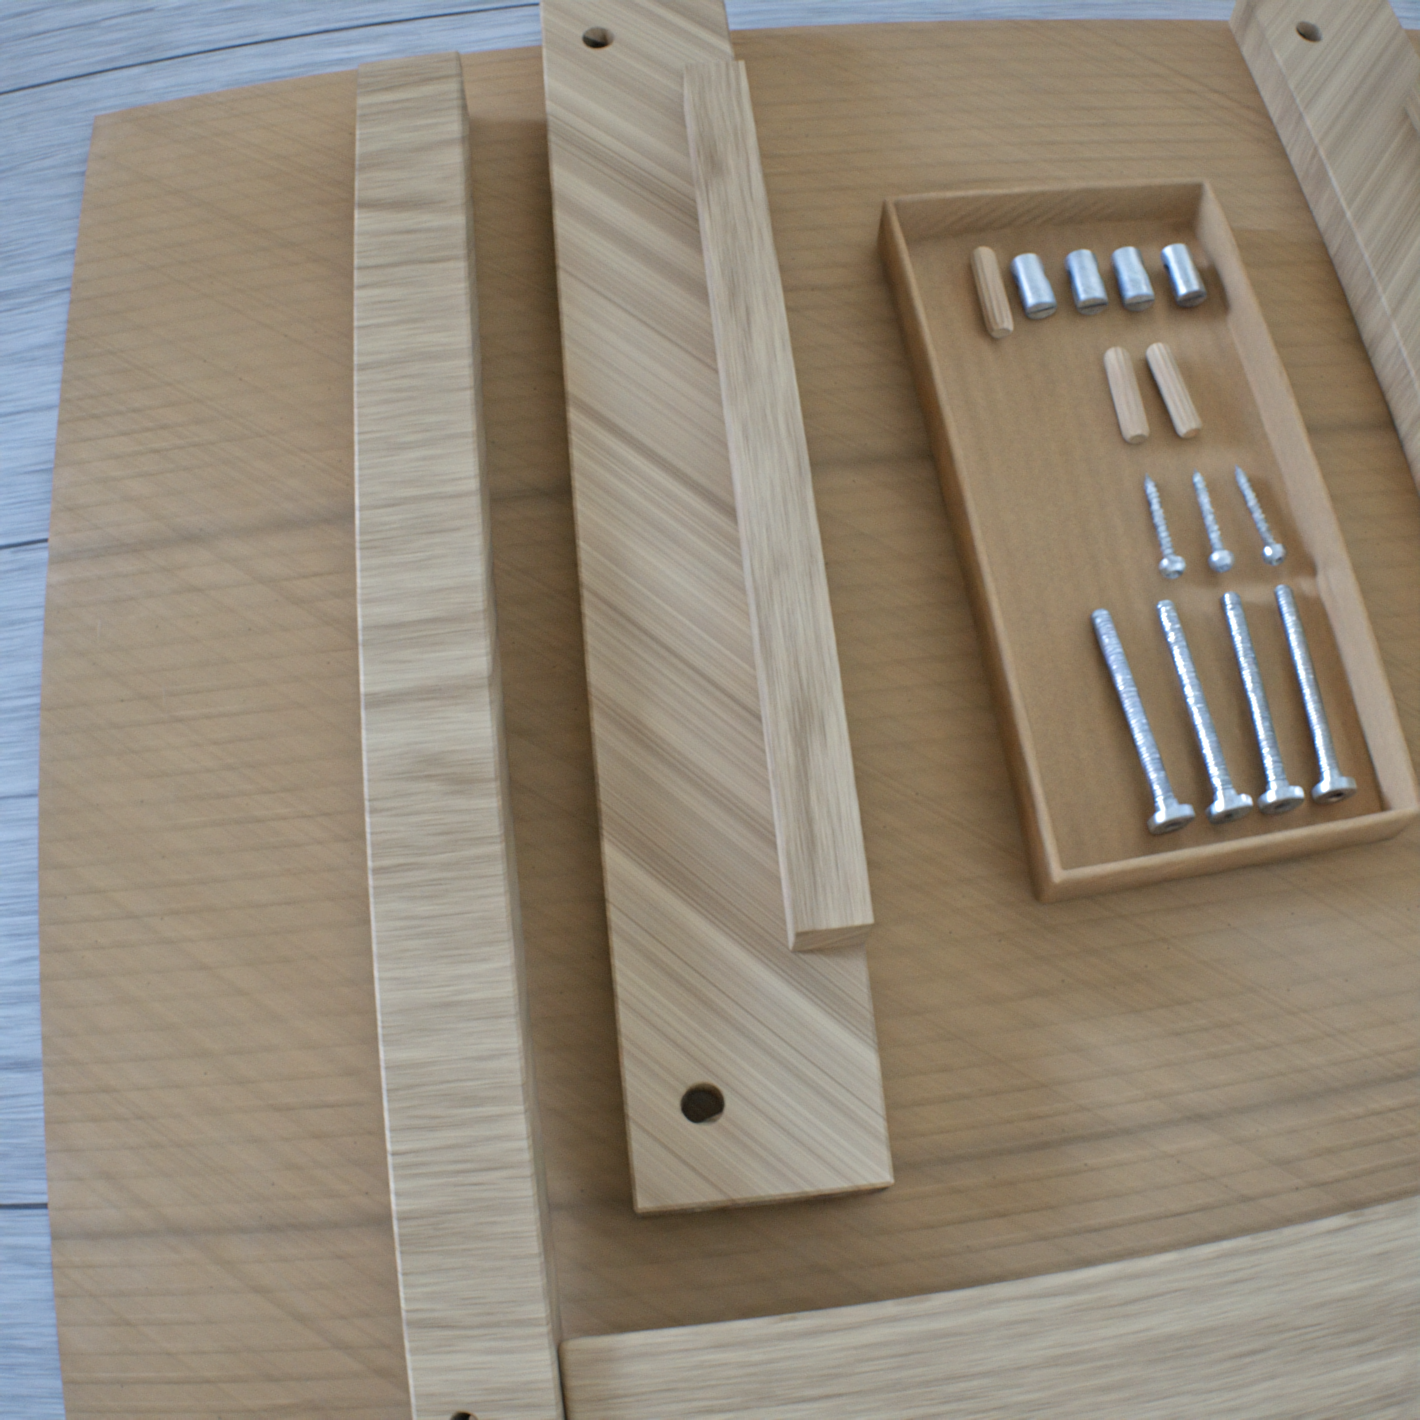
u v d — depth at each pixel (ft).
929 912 1.345
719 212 1.433
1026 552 1.453
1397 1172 1.261
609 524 1.392
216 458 1.500
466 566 1.314
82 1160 1.267
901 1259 1.244
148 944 1.337
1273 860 1.351
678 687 1.339
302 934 1.340
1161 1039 1.305
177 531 1.474
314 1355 1.211
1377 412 1.526
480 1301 1.087
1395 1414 1.055
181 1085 1.293
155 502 1.484
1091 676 1.411
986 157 1.633
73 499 1.486
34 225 1.630
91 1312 1.218
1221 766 1.352
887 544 1.466
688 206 1.515
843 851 1.222
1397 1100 1.283
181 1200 1.256
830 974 1.255
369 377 1.389
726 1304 1.231
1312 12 1.639
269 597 1.449
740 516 1.356
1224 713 1.398
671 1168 1.201
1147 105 1.667
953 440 1.423
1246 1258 1.110
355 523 1.475
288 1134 1.279
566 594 1.449
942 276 1.562
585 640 1.356
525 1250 1.102
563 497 1.484
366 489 1.344
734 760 1.317
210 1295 1.227
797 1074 1.227
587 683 1.344
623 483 1.406
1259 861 1.344
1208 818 1.344
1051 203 1.548
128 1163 1.267
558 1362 1.097
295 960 1.332
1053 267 1.568
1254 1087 1.290
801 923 1.202
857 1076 1.226
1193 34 1.710
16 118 1.690
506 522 1.474
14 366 1.562
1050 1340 1.090
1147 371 1.525
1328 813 1.365
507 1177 1.123
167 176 1.627
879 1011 1.316
